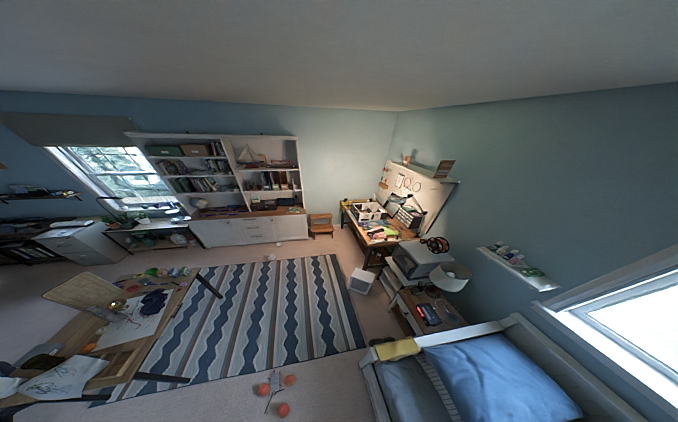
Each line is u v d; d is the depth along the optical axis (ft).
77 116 5.560
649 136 2.240
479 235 4.595
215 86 3.328
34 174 6.569
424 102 4.450
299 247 9.664
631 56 1.430
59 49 1.725
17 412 4.010
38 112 5.446
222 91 3.872
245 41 1.408
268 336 5.587
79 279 3.726
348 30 1.190
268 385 4.437
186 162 7.162
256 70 2.194
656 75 1.857
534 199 3.421
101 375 3.006
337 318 6.178
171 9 1.030
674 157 2.108
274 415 4.095
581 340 2.946
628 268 2.477
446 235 5.673
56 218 7.721
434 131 5.619
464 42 1.297
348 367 4.950
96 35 1.397
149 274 4.791
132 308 4.167
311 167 8.390
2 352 5.005
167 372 4.716
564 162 2.978
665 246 2.228
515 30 1.119
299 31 1.225
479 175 4.400
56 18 1.171
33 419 3.926
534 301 3.526
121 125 5.910
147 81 3.093
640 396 2.542
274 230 9.106
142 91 4.295
